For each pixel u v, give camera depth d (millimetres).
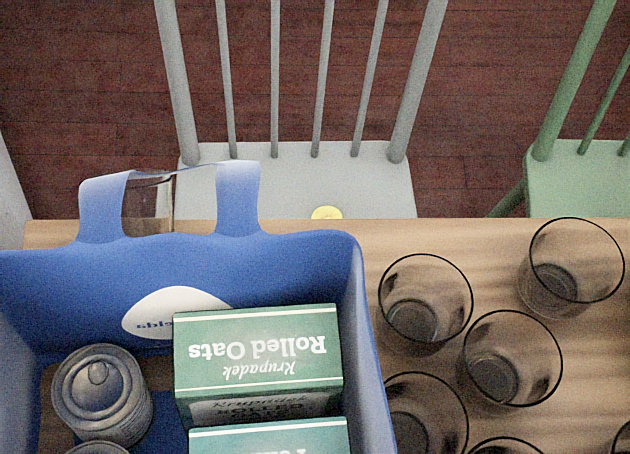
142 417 769
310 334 666
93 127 1834
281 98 1903
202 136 1844
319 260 684
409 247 929
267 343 660
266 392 646
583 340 896
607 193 1327
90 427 714
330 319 673
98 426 715
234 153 1297
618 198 1325
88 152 1806
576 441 849
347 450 639
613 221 961
